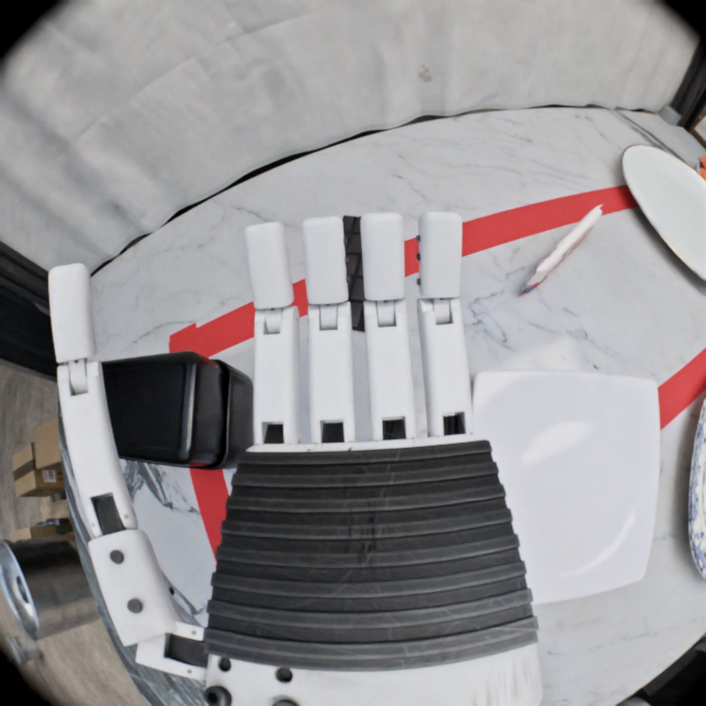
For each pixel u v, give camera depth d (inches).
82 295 2.61
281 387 3.98
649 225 10.28
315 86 10.64
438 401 3.88
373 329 4.09
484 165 12.33
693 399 7.88
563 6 6.39
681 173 10.15
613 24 6.57
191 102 9.24
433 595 2.06
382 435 4.16
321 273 3.88
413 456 3.12
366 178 12.91
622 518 7.20
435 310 4.19
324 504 2.75
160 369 7.64
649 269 9.72
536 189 11.58
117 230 13.49
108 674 27.25
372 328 4.10
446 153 12.84
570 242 8.86
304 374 10.63
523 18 7.57
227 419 8.53
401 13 7.72
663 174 10.62
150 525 9.76
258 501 2.77
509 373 8.94
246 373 10.97
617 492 7.55
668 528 6.75
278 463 3.12
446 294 4.02
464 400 3.87
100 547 2.06
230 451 8.39
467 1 7.07
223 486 9.87
